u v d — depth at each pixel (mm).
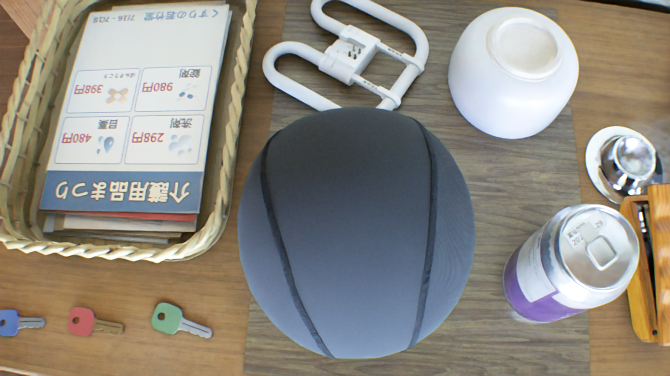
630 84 526
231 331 444
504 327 443
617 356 433
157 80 503
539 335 440
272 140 375
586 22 553
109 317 447
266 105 517
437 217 332
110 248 404
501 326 444
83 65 511
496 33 453
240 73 456
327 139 348
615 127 506
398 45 538
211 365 434
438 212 333
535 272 361
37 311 448
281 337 442
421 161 344
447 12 553
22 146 466
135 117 489
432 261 327
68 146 479
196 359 436
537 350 436
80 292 454
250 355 437
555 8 559
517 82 444
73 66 533
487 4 558
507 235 471
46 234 469
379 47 518
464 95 481
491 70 449
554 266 337
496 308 449
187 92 497
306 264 321
